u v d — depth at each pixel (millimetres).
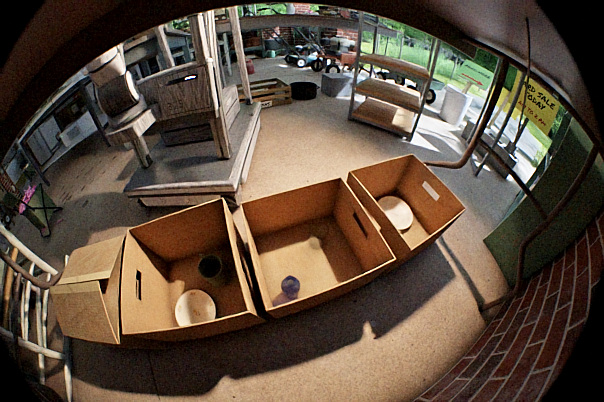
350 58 1915
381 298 518
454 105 1214
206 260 543
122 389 260
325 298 456
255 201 536
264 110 1377
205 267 550
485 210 703
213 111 538
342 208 626
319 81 1926
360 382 357
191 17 305
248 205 539
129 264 380
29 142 1144
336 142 1054
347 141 1062
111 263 342
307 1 190
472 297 453
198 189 638
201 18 325
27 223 701
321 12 1139
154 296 439
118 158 1134
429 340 400
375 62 854
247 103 1043
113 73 291
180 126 736
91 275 305
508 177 889
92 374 243
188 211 470
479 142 364
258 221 611
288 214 636
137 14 116
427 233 649
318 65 2039
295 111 1343
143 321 337
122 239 412
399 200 742
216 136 632
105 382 248
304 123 1209
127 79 334
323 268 594
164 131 746
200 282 565
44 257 524
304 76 2093
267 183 852
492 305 352
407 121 1152
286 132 1136
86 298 245
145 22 134
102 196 861
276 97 1365
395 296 516
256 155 991
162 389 312
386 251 430
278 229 687
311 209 658
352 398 326
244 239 675
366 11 213
